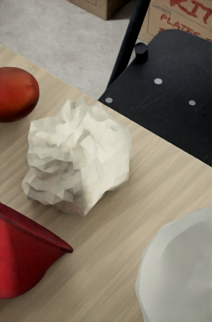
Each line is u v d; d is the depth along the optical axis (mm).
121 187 734
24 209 715
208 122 1163
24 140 769
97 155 681
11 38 1938
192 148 1130
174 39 1280
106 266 678
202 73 1230
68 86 818
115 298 658
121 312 650
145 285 586
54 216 711
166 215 714
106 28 1970
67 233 699
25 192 697
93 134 685
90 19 1991
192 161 756
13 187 731
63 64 1883
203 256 619
